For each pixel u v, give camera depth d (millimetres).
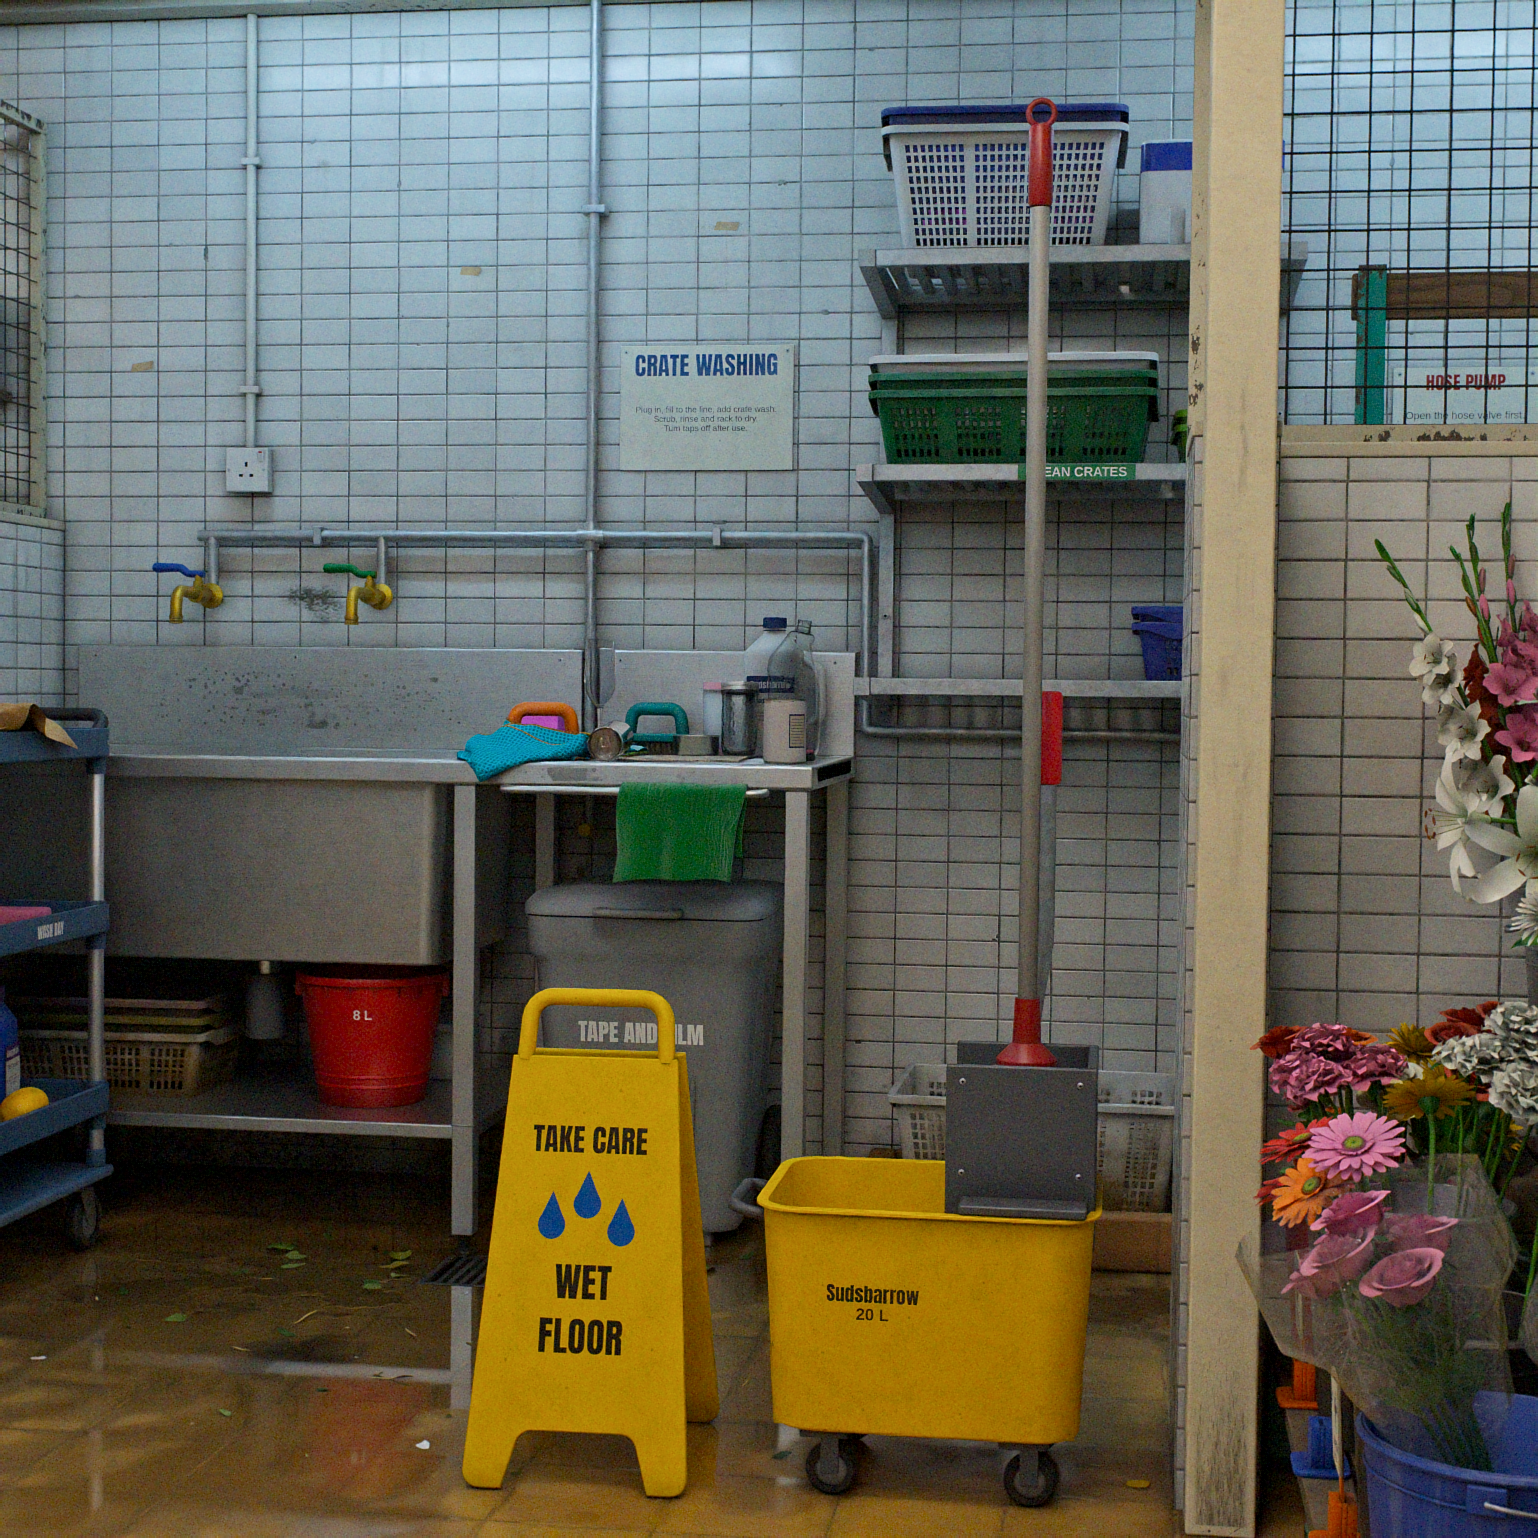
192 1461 2854
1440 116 4179
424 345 4481
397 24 4467
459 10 4448
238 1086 4242
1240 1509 2633
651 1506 2716
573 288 4433
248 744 4540
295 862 3967
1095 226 3951
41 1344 3349
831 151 4348
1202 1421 2636
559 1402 2774
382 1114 3983
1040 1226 2672
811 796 4396
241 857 3981
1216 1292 2628
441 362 4477
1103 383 3898
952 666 4347
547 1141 2836
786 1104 3805
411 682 4486
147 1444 2916
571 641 4457
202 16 4518
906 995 4382
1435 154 4182
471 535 4437
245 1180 4470
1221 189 2585
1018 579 4323
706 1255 3922
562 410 4444
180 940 4009
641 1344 2776
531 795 4480
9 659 4389
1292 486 2897
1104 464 3879
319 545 4513
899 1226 2697
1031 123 2775
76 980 4380
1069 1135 2713
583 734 3893
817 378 4367
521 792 3792
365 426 4505
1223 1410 2632
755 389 4381
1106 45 4264
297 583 4537
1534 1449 1921
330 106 4493
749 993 3927
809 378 4369
